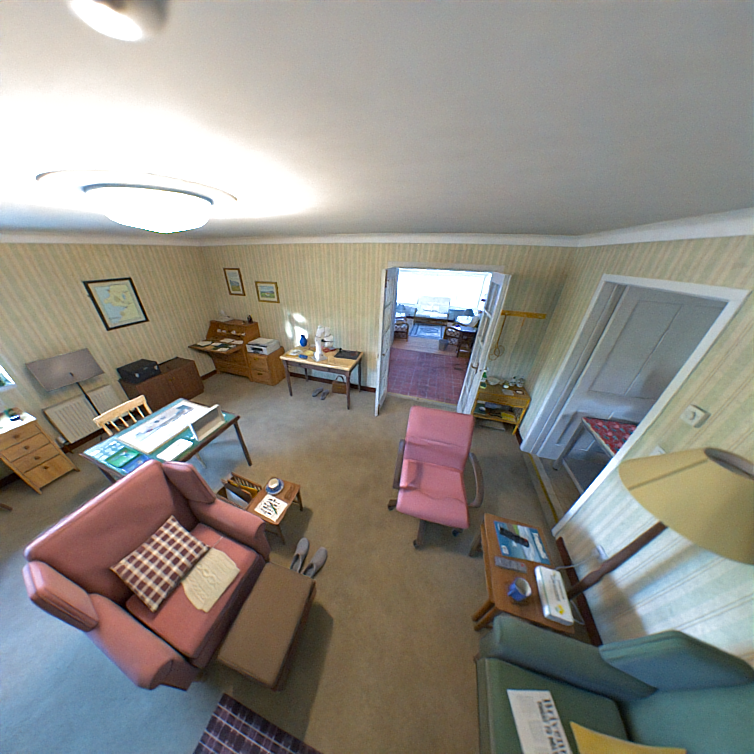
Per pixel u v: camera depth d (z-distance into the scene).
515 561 1.251
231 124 0.445
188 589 1.132
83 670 1.079
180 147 0.534
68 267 2.257
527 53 0.268
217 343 3.739
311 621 1.340
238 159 0.616
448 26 0.240
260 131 0.474
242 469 2.366
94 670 1.085
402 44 0.266
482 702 0.927
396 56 0.285
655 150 0.469
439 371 4.528
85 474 2.209
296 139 0.511
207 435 1.855
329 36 0.257
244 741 0.930
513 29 0.238
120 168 0.643
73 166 0.606
